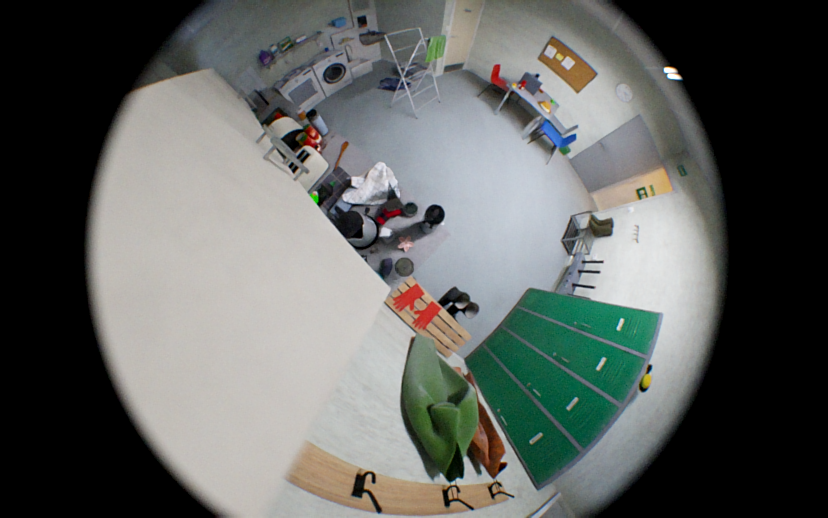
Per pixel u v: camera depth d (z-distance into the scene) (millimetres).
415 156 1853
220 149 70
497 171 1852
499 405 786
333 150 923
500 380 1028
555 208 1841
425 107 1891
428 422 325
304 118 934
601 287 897
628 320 266
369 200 893
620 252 749
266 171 186
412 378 571
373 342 715
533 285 1798
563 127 1439
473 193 1837
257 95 698
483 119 1890
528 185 1849
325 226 304
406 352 887
